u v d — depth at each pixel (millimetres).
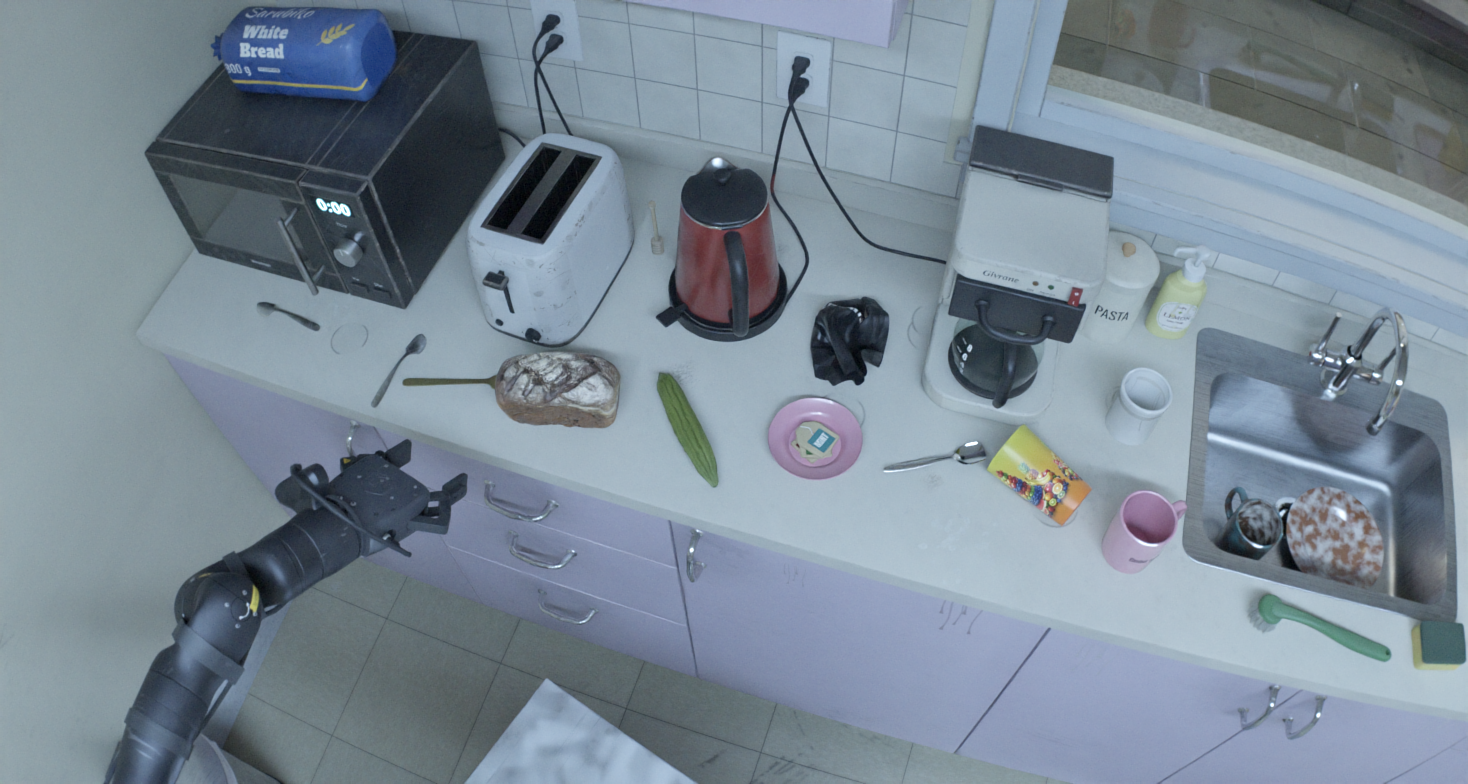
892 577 1252
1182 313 1396
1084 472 1325
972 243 1141
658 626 1791
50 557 1364
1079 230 1155
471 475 1492
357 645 2117
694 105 1545
